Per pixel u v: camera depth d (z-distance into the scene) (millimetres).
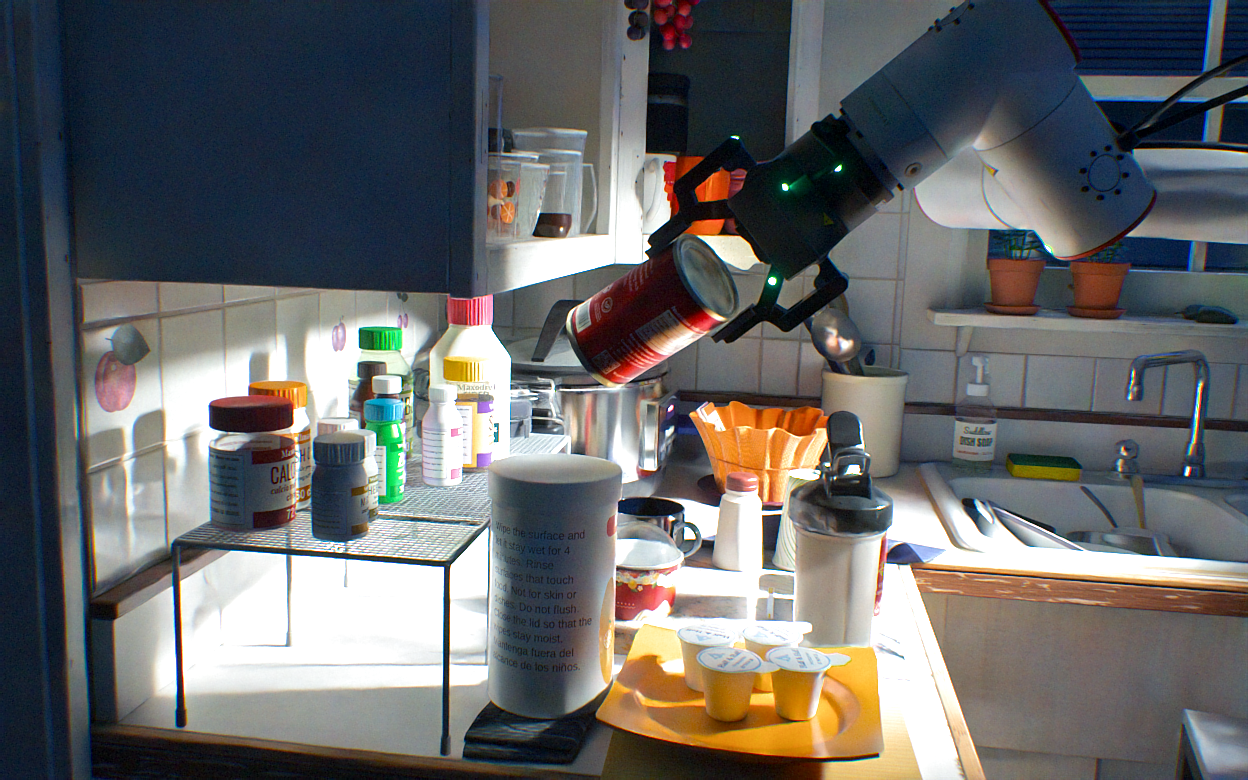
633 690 909
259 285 820
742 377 1993
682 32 1419
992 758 1433
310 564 1248
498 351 1188
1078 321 1796
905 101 741
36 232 785
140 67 808
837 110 1901
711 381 2003
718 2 1884
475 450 1099
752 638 936
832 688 940
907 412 1934
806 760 792
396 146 787
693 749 809
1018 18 713
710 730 867
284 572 1182
